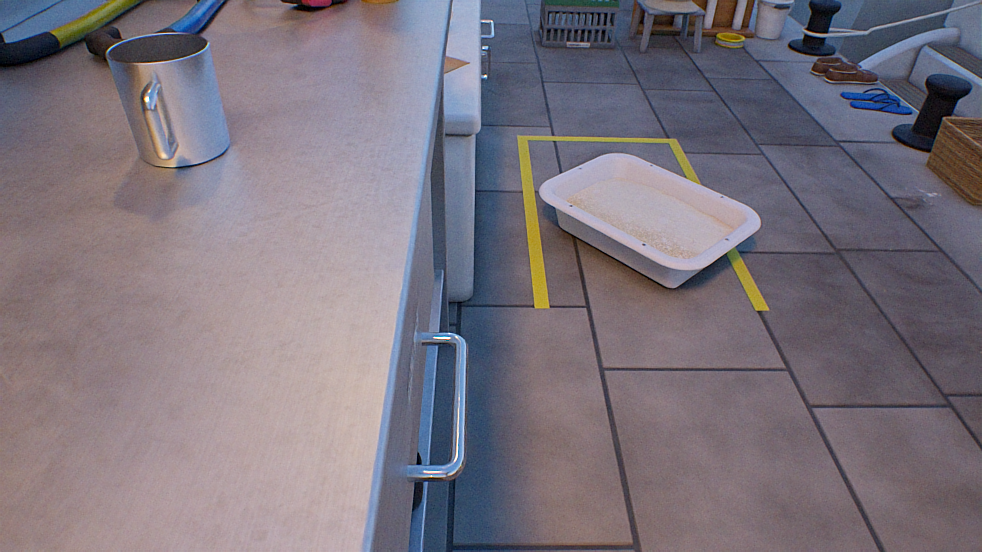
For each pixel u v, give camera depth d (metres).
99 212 0.499
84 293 0.421
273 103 0.674
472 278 1.785
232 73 0.740
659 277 1.859
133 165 0.560
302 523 0.296
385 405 0.354
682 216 2.019
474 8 2.167
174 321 0.402
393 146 0.603
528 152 2.549
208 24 0.885
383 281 0.441
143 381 0.362
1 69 0.736
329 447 0.330
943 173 2.470
